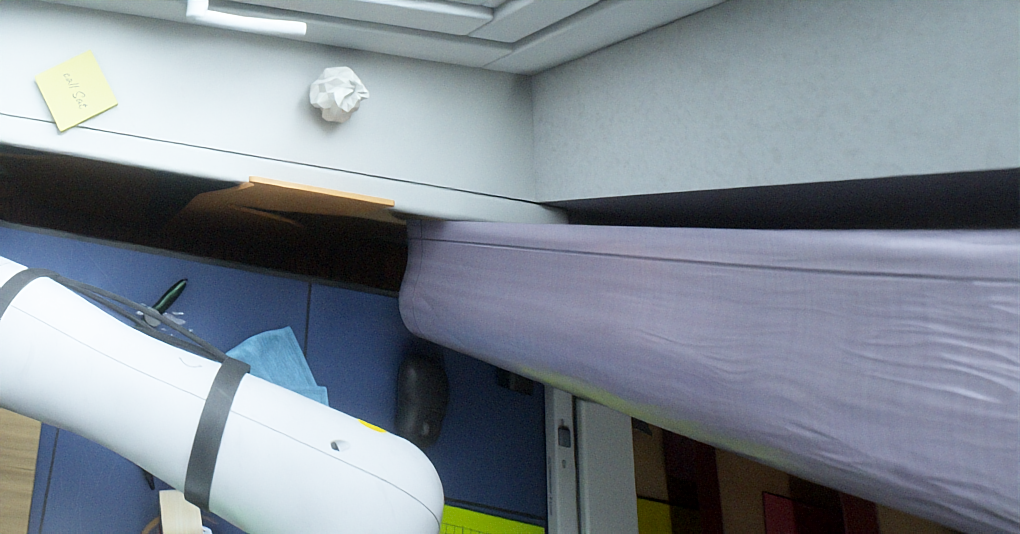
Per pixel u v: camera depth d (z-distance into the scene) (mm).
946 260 262
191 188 1149
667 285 383
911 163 325
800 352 304
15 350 478
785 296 319
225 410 417
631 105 517
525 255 513
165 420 426
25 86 665
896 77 337
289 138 643
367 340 742
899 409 261
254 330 748
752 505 814
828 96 369
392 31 612
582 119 572
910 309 270
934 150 316
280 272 769
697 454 837
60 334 481
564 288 463
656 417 375
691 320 362
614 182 522
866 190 368
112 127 650
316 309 754
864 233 291
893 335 273
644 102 504
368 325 747
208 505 410
